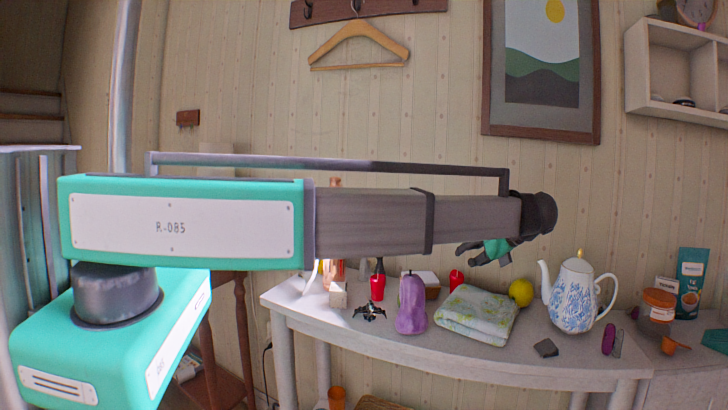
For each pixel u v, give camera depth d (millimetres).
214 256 319
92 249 248
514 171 897
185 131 1363
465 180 944
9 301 154
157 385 262
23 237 186
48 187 247
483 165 925
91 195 245
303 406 1196
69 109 1442
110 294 250
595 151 816
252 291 1245
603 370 510
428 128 972
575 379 564
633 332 655
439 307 744
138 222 276
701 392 432
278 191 348
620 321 722
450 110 948
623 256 796
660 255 753
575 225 844
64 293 257
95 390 191
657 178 751
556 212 563
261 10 1166
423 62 967
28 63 1238
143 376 235
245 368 1186
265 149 1179
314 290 856
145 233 280
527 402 905
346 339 730
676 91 710
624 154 786
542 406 888
